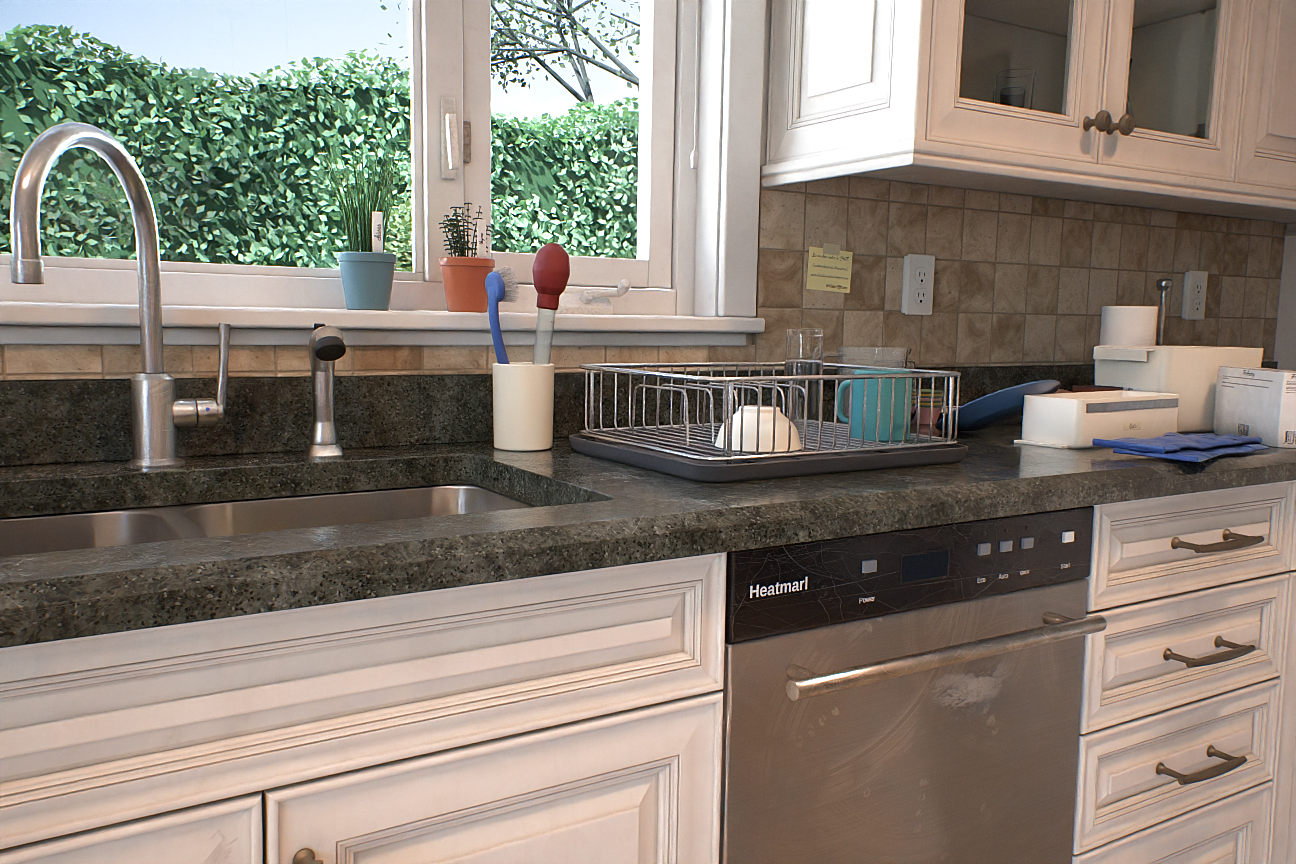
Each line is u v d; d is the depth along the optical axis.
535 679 0.989
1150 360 1.865
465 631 0.944
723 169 1.777
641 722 1.048
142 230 1.239
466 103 1.612
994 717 1.337
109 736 0.788
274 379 1.410
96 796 0.789
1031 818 1.398
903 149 1.540
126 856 0.807
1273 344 2.750
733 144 1.772
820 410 1.297
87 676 0.777
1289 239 2.756
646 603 1.046
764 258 1.842
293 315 1.392
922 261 2.025
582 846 1.024
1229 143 1.969
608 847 1.041
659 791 1.078
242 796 0.849
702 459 1.231
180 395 1.351
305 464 1.326
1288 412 1.675
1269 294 2.714
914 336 2.058
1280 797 1.751
